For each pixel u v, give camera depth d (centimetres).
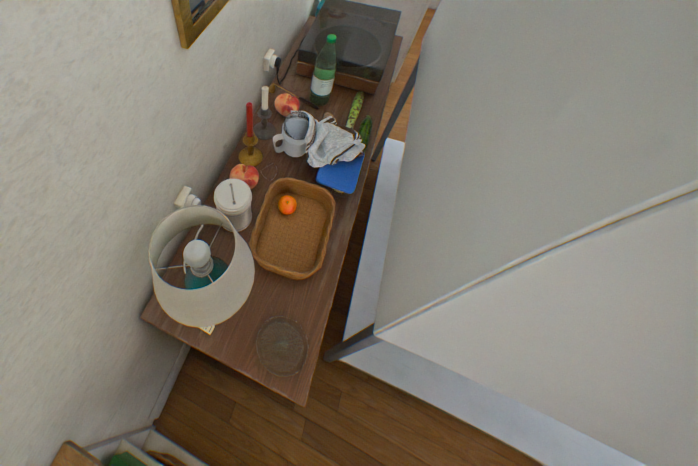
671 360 39.9
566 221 32.5
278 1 123.4
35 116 43.5
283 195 111.7
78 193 55.7
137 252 82.1
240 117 124.9
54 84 44.7
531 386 64.9
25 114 42.1
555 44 44.2
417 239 72.0
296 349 86.1
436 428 143.0
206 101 92.0
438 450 139.3
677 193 24.8
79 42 46.3
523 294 41.5
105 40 50.6
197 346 87.1
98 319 74.8
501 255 40.6
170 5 63.0
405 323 66.9
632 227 27.7
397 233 89.5
